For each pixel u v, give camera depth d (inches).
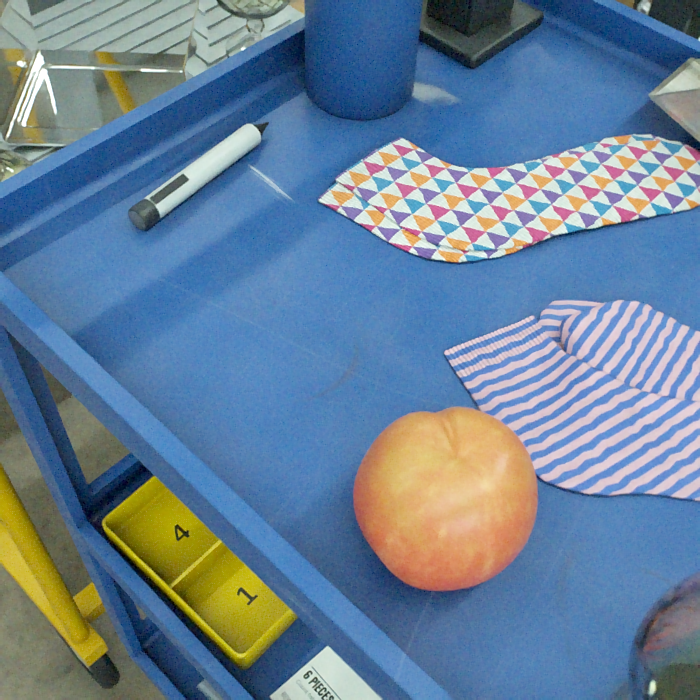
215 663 28.42
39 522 55.31
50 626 51.37
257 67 25.35
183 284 21.34
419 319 20.85
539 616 16.57
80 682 49.50
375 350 20.27
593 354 19.49
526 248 22.33
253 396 19.42
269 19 39.46
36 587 46.21
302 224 22.66
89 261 21.72
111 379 18.16
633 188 23.45
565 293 21.45
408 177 23.50
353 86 24.32
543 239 22.31
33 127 34.30
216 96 24.80
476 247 22.02
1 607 51.98
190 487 16.95
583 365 19.36
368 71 23.94
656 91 24.29
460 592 16.82
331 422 19.06
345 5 22.51
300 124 25.07
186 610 29.53
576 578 17.04
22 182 21.64
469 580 15.32
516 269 21.89
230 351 20.15
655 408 19.26
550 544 17.46
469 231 22.34
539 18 27.92
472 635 16.32
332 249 22.16
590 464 18.40
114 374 19.69
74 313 20.72
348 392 19.54
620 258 22.20
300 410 19.23
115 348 20.13
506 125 25.25
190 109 24.34
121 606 37.23
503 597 16.78
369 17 22.68
